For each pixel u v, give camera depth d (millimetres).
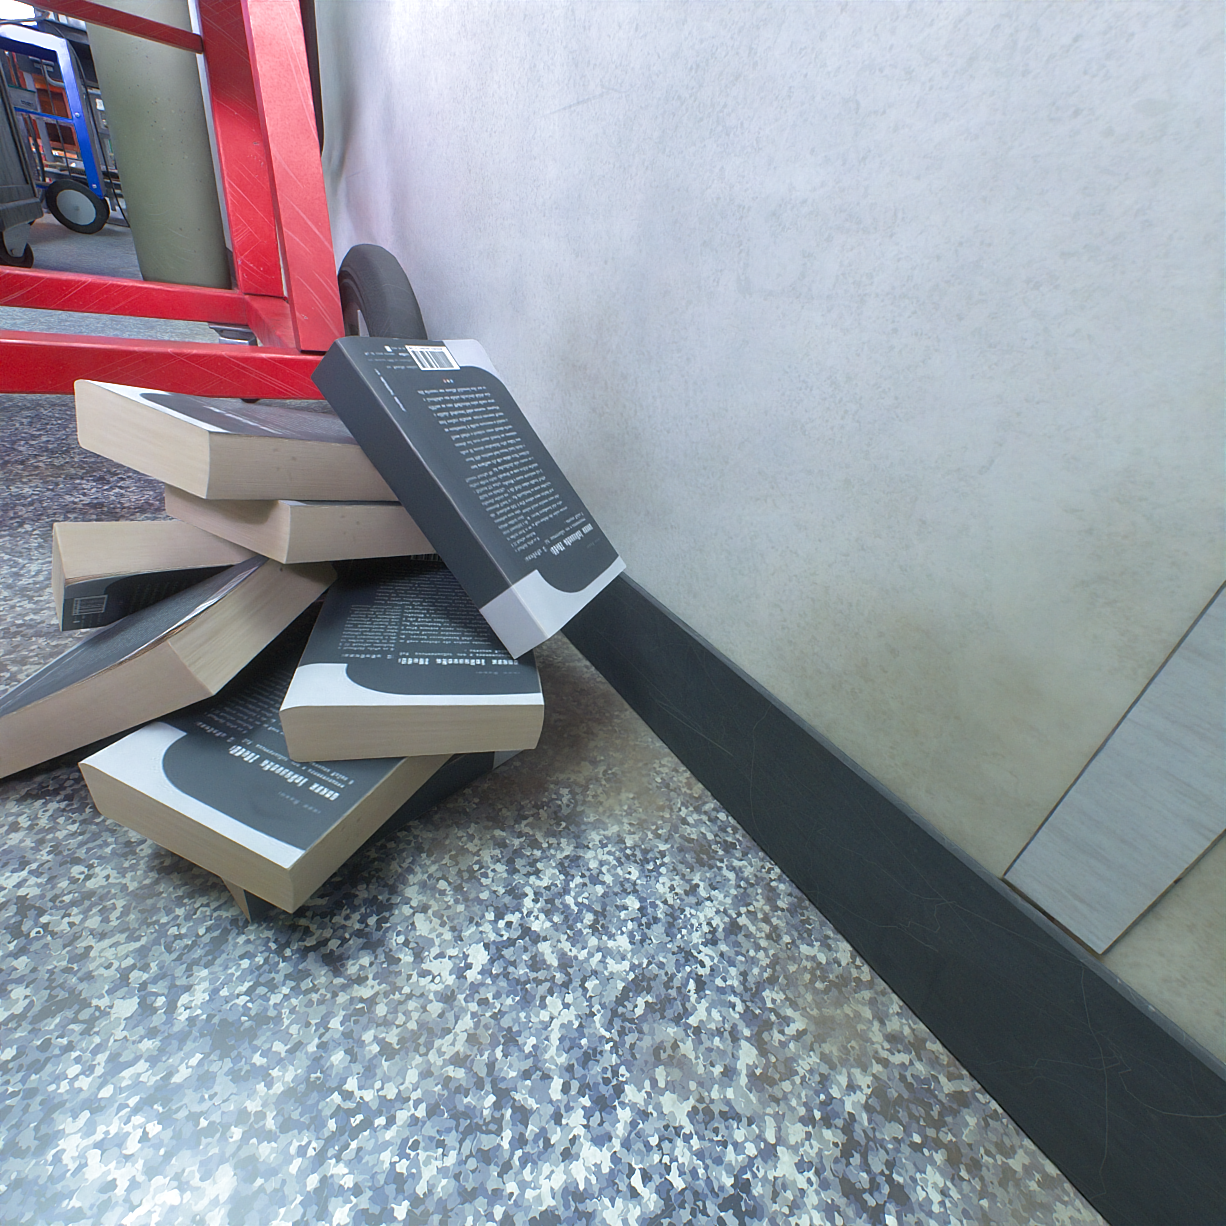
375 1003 240
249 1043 222
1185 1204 195
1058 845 211
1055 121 180
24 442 650
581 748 383
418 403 285
